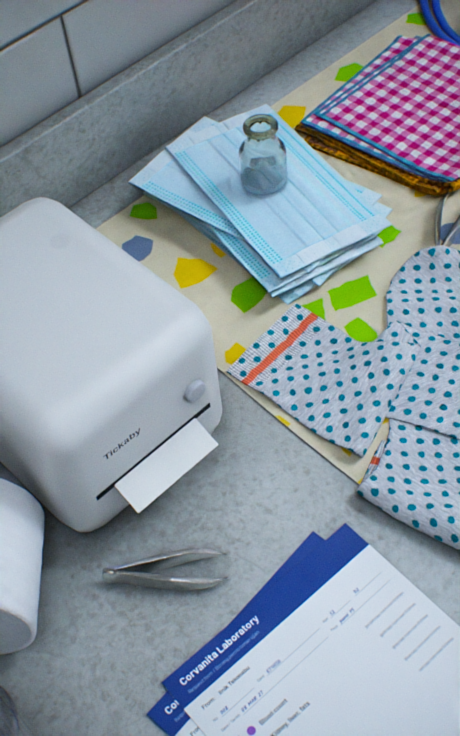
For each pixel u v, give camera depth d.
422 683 0.533
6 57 0.679
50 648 0.562
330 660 0.544
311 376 0.655
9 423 0.519
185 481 0.624
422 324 0.681
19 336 0.538
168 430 0.571
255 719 0.528
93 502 0.558
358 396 0.635
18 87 0.701
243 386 0.664
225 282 0.725
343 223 0.707
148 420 0.548
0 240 0.586
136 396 0.527
